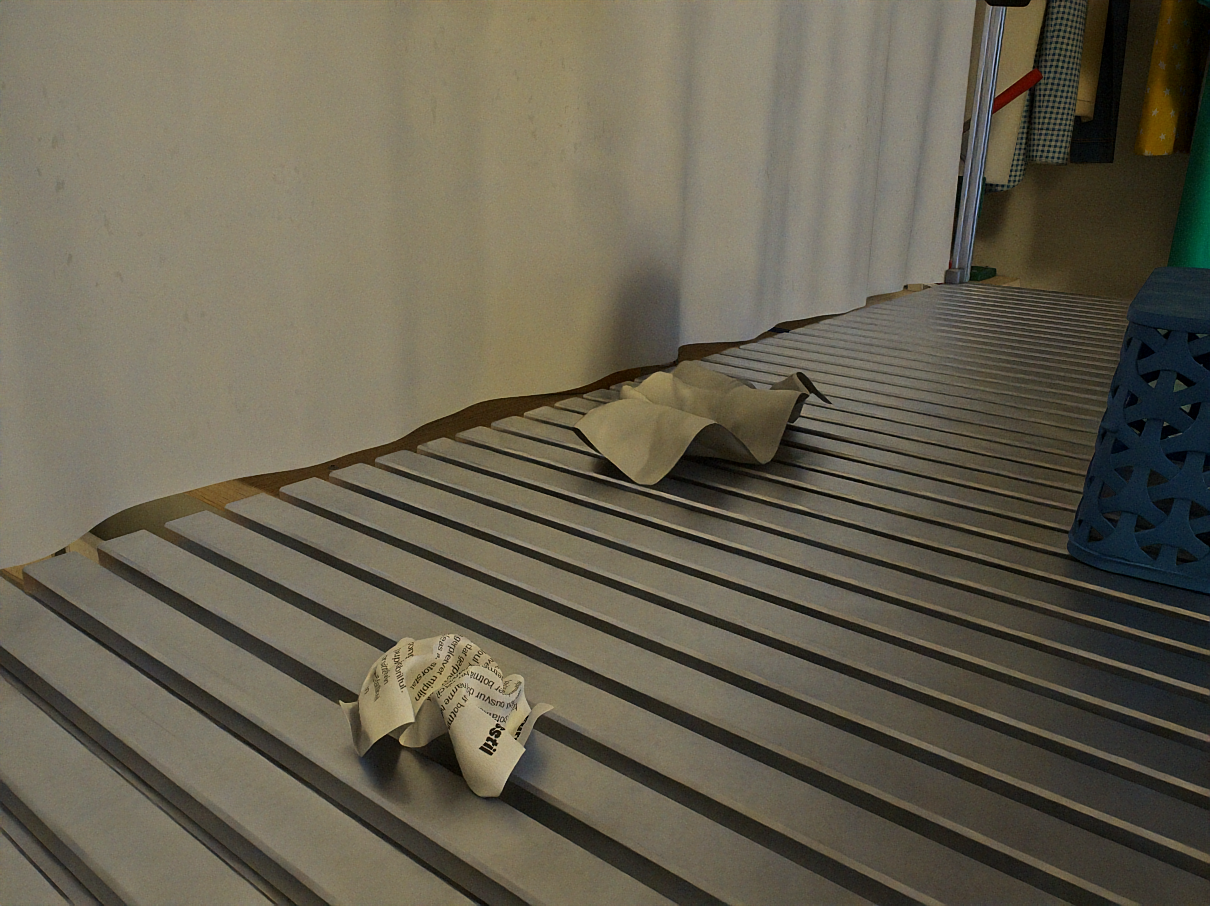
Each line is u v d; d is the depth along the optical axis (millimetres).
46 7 402
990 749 302
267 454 523
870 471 548
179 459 492
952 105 1184
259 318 502
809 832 264
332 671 337
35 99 401
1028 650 360
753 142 826
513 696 296
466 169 609
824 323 977
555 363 691
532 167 640
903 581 414
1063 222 2139
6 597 384
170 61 446
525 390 687
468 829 263
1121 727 314
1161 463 407
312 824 263
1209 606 397
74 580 400
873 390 725
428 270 595
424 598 396
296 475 695
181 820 281
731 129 815
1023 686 344
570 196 660
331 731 304
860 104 970
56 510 424
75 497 437
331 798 292
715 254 847
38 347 409
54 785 277
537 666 343
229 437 509
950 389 729
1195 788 287
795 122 908
